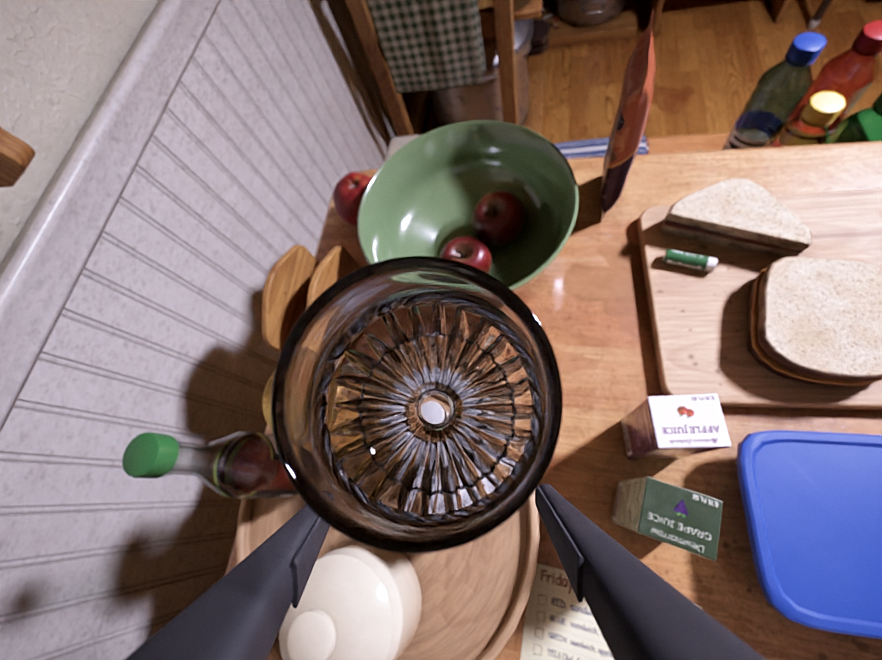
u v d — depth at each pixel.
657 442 0.292
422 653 0.342
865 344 0.341
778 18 1.476
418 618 0.343
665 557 0.355
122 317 0.511
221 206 0.659
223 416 0.682
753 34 1.496
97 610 0.496
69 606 0.468
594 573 0.080
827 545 0.304
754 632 0.325
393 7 0.838
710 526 0.267
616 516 0.352
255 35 0.717
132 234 0.519
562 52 1.674
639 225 0.469
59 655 0.459
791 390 0.369
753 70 1.435
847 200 0.425
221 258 0.663
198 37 0.593
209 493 0.659
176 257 0.582
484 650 0.332
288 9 0.803
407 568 0.352
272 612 0.073
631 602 0.070
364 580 0.299
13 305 0.392
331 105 0.974
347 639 0.279
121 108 0.482
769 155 0.481
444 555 0.367
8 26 0.397
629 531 0.368
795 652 0.315
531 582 0.337
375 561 0.319
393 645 0.292
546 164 0.458
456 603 0.350
